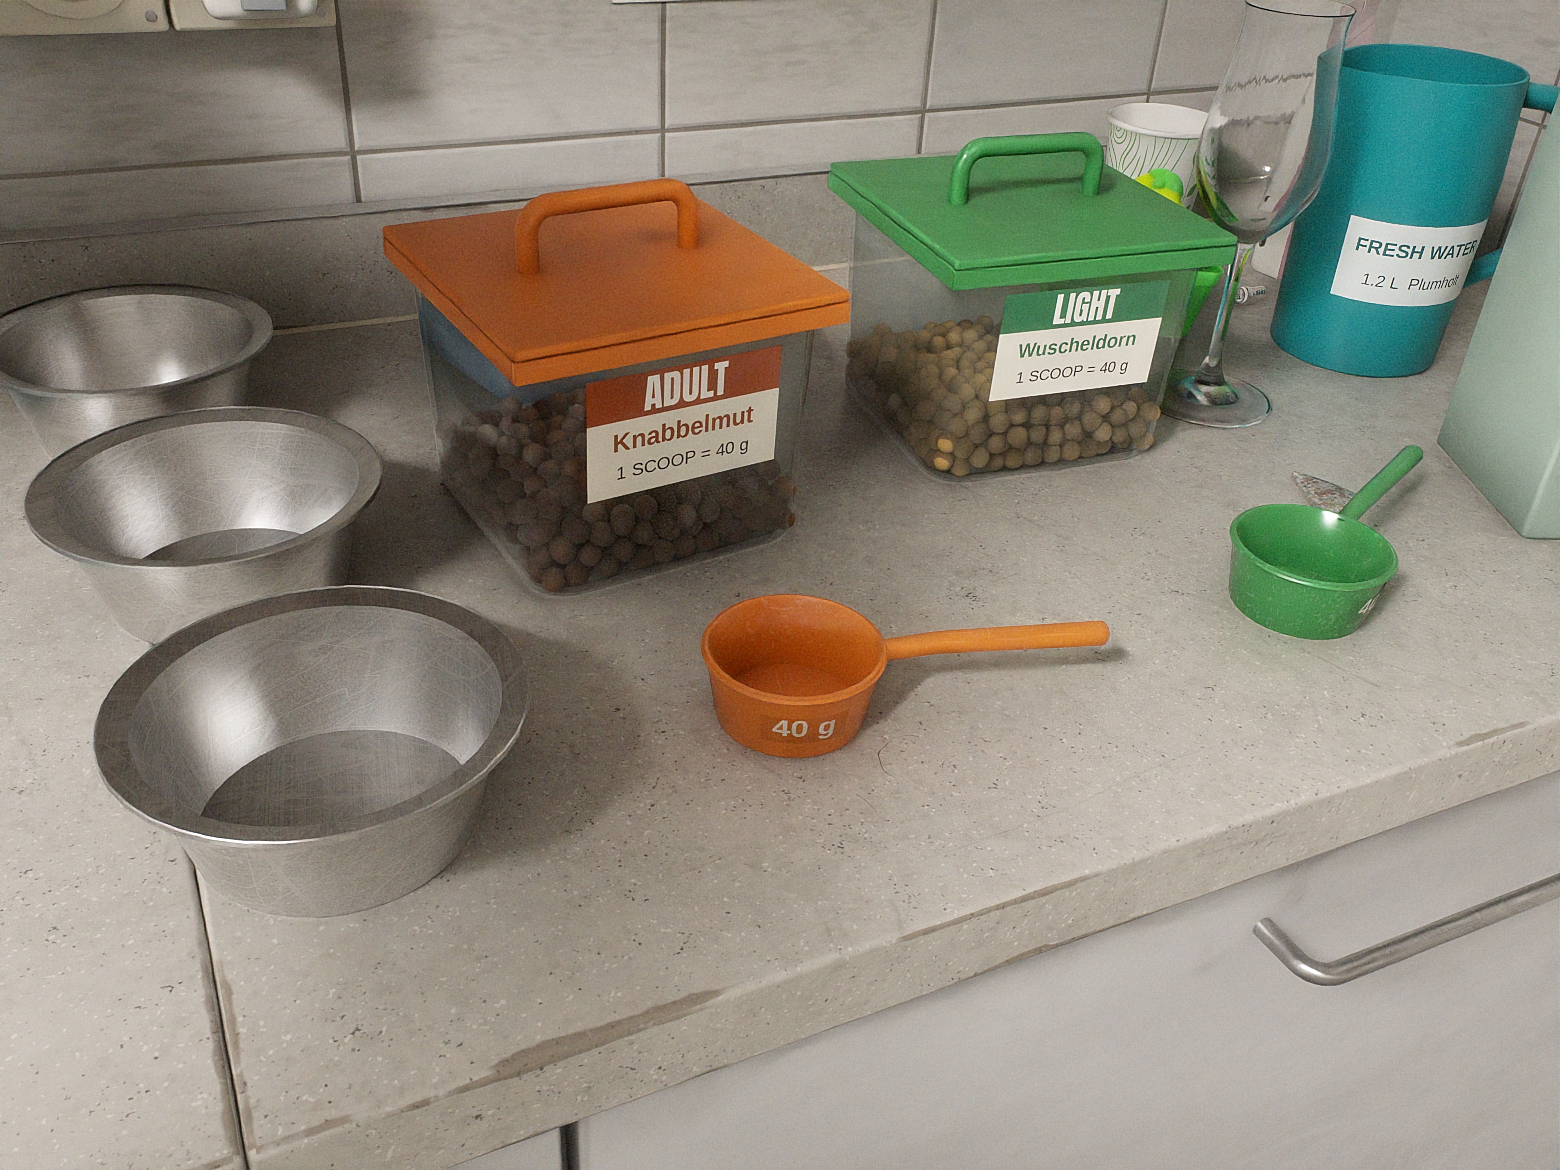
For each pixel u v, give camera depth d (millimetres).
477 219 672
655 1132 508
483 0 835
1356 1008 717
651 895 487
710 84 923
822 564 674
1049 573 678
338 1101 412
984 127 1032
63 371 756
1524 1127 925
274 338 857
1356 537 667
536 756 545
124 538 634
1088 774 554
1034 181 772
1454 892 696
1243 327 958
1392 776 568
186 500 655
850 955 471
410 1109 414
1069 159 812
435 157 870
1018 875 505
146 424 642
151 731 483
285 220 832
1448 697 611
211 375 686
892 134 1001
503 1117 435
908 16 960
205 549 652
